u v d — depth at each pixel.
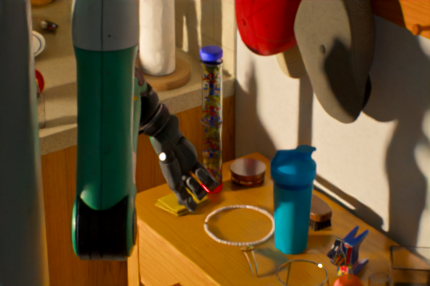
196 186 2.280
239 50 2.759
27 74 1.887
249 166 2.636
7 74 1.859
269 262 2.356
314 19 2.319
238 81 2.794
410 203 2.382
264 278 2.307
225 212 2.524
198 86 2.753
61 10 3.172
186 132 2.765
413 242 2.403
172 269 2.460
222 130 2.829
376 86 2.383
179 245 2.411
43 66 2.853
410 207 2.385
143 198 2.575
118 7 1.894
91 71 1.898
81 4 1.903
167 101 2.700
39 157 1.972
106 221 1.894
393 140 2.379
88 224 1.895
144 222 2.490
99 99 1.896
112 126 1.899
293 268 2.337
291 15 2.426
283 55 2.556
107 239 1.895
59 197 2.613
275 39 2.447
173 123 2.253
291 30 2.444
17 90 1.879
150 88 2.240
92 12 1.890
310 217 2.453
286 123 2.672
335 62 2.294
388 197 2.435
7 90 1.869
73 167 2.608
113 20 1.888
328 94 2.347
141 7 2.702
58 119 2.604
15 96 1.880
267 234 2.447
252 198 2.575
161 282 2.516
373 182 2.464
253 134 2.795
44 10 3.172
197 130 2.783
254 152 2.761
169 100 2.703
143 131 2.247
